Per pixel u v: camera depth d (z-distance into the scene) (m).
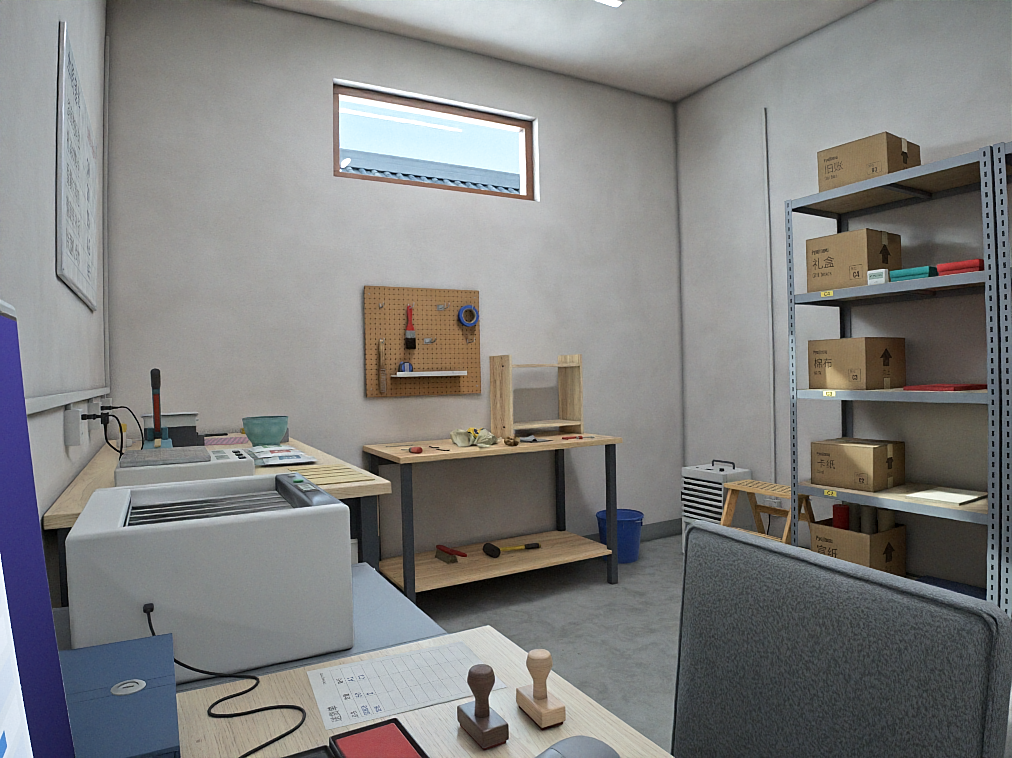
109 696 0.544
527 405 3.654
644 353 4.079
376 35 3.228
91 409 1.980
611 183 3.961
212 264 2.851
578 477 3.823
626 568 3.529
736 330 3.836
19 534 0.290
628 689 2.172
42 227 1.245
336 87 3.192
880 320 3.047
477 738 0.619
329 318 3.110
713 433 4.015
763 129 3.598
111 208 2.653
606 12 3.113
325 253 3.101
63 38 1.409
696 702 0.843
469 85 3.486
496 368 3.407
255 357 2.941
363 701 0.711
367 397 3.200
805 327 3.417
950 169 2.456
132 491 1.092
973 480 2.686
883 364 2.774
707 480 3.634
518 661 0.808
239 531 0.846
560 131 3.778
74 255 1.614
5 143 0.930
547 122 3.733
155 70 2.732
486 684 0.629
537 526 3.681
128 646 0.651
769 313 3.605
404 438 3.294
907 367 2.936
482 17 3.140
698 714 0.837
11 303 0.974
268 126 2.970
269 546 0.865
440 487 3.389
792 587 0.716
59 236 1.410
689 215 4.150
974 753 0.526
